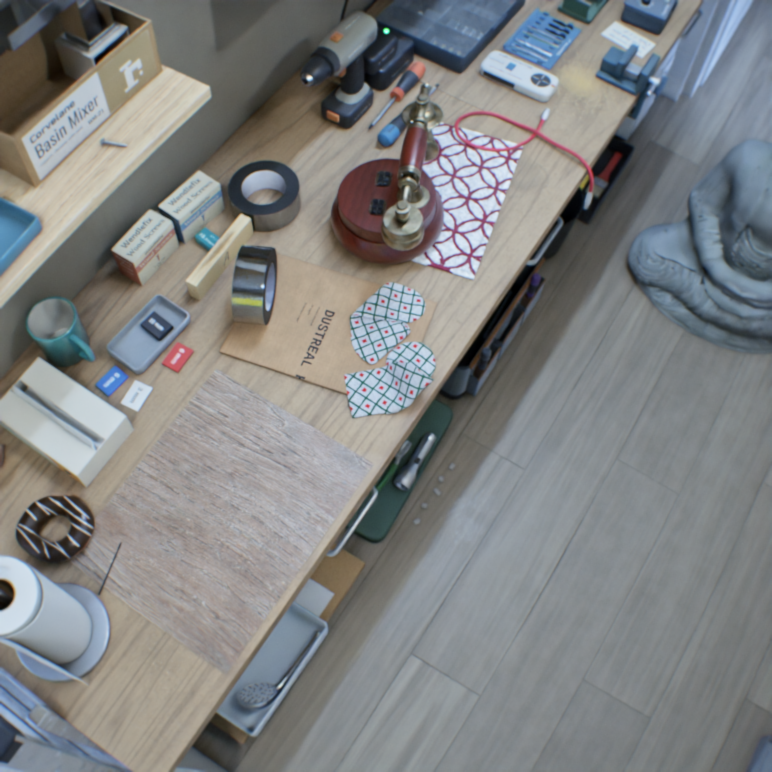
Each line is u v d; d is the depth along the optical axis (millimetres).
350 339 1366
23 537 1167
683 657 1989
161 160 1408
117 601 1168
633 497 2173
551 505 2156
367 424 1307
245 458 1272
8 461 1254
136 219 1437
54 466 1254
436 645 1988
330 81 1633
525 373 2323
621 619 2029
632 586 2068
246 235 1435
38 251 915
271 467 1267
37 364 1275
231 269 1424
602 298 2444
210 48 1352
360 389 1324
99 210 1328
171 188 1483
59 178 962
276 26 1489
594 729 1908
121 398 1310
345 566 2002
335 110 1546
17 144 887
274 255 1337
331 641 1982
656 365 2352
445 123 1593
